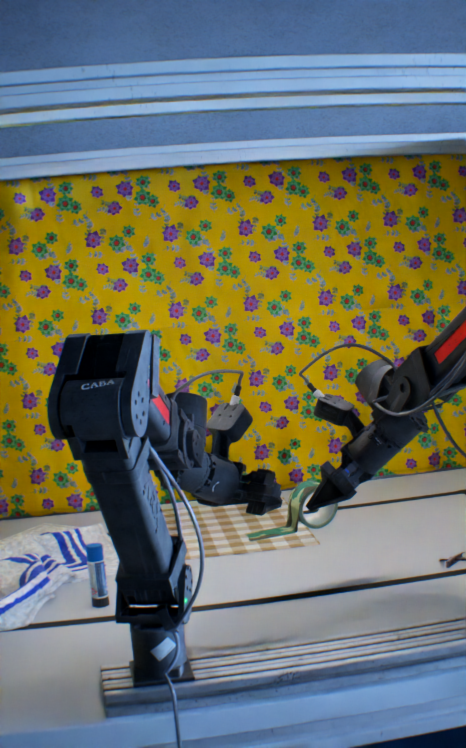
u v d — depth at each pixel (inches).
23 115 56.61
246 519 76.39
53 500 81.77
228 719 44.81
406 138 81.52
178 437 48.24
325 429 84.86
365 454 56.94
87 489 81.93
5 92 40.35
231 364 82.74
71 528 76.43
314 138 80.13
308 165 82.39
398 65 42.92
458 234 85.33
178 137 85.87
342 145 80.97
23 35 82.91
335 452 85.10
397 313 85.42
